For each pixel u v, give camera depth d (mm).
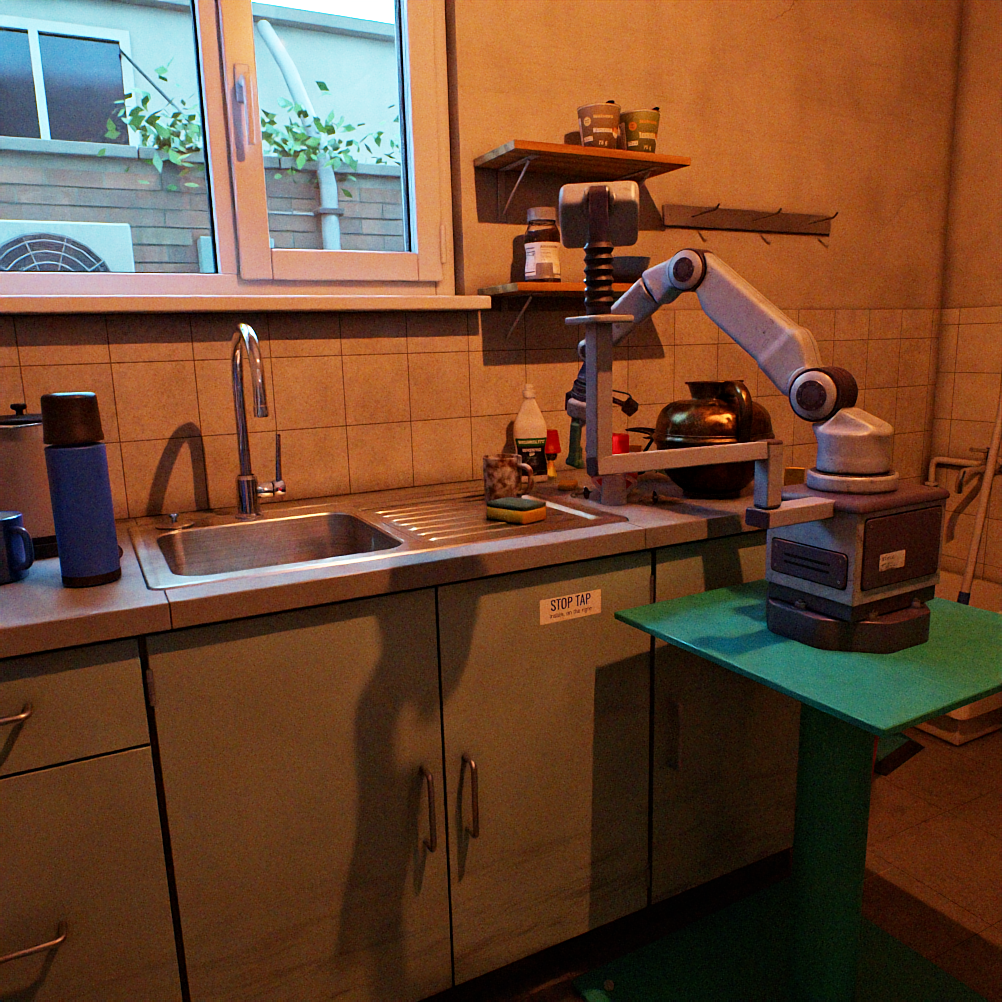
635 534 1368
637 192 926
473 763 1278
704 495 1617
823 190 2288
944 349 2601
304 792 1188
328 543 1577
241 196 1613
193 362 1594
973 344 2515
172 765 1093
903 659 1104
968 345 2529
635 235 956
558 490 1755
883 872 1795
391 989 1315
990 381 2481
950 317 2571
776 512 1054
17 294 1485
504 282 1882
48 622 978
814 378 1171
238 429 1509
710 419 1534
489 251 1852
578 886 1464
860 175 2345
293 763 1173
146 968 1122
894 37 2318
